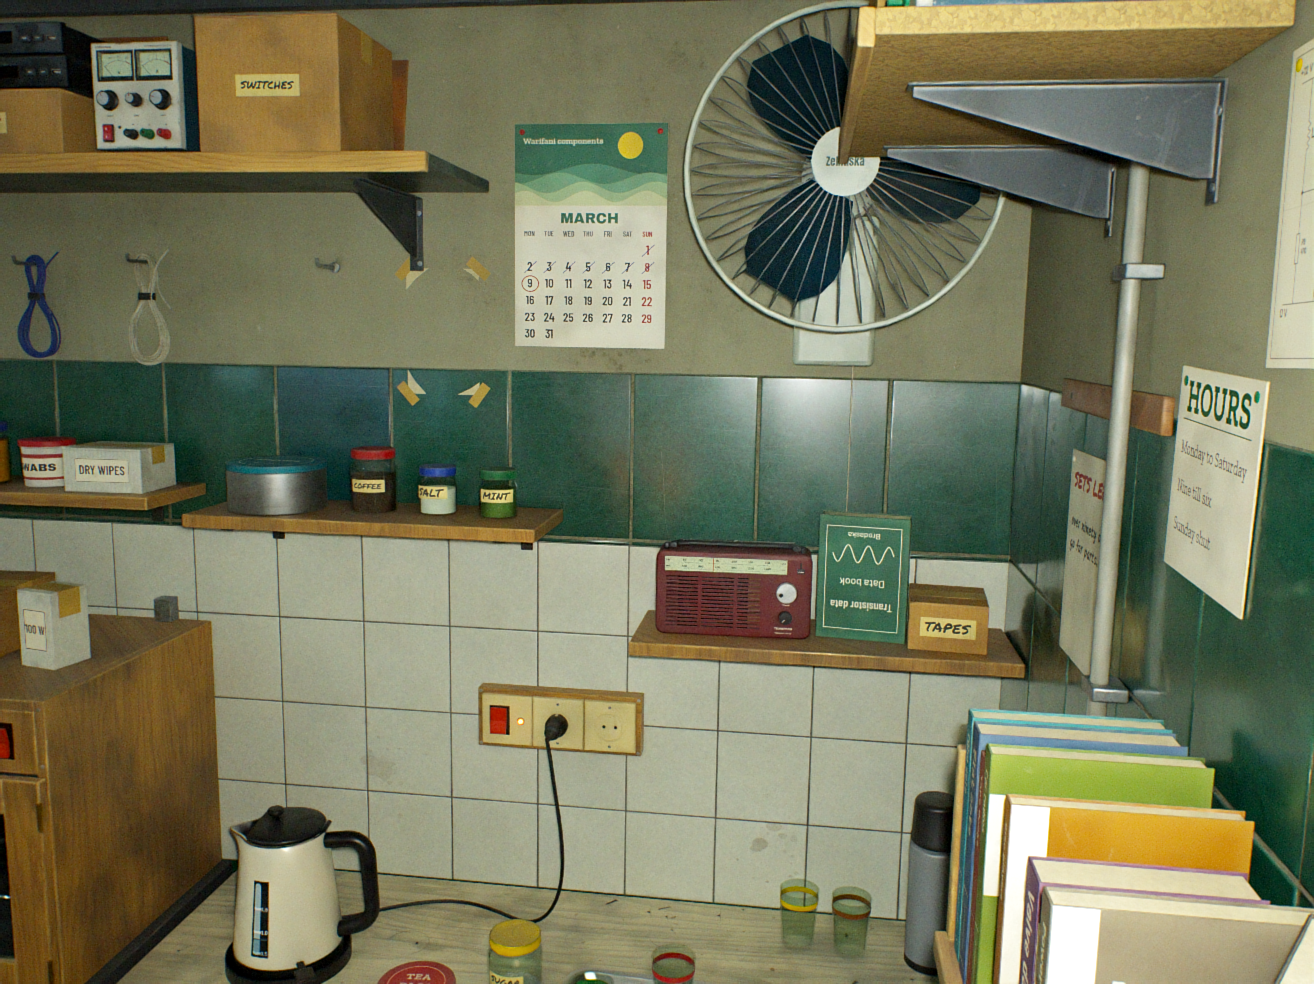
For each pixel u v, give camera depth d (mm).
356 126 1490
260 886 1534
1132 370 998
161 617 1839
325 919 1577
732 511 1705
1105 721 855
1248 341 780
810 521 1690
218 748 1889
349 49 1459
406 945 1664
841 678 1715
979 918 787
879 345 1636
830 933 1717
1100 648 1037
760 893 1786
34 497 1684
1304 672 676
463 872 1857
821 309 1597
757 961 1637
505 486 1658
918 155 1153
